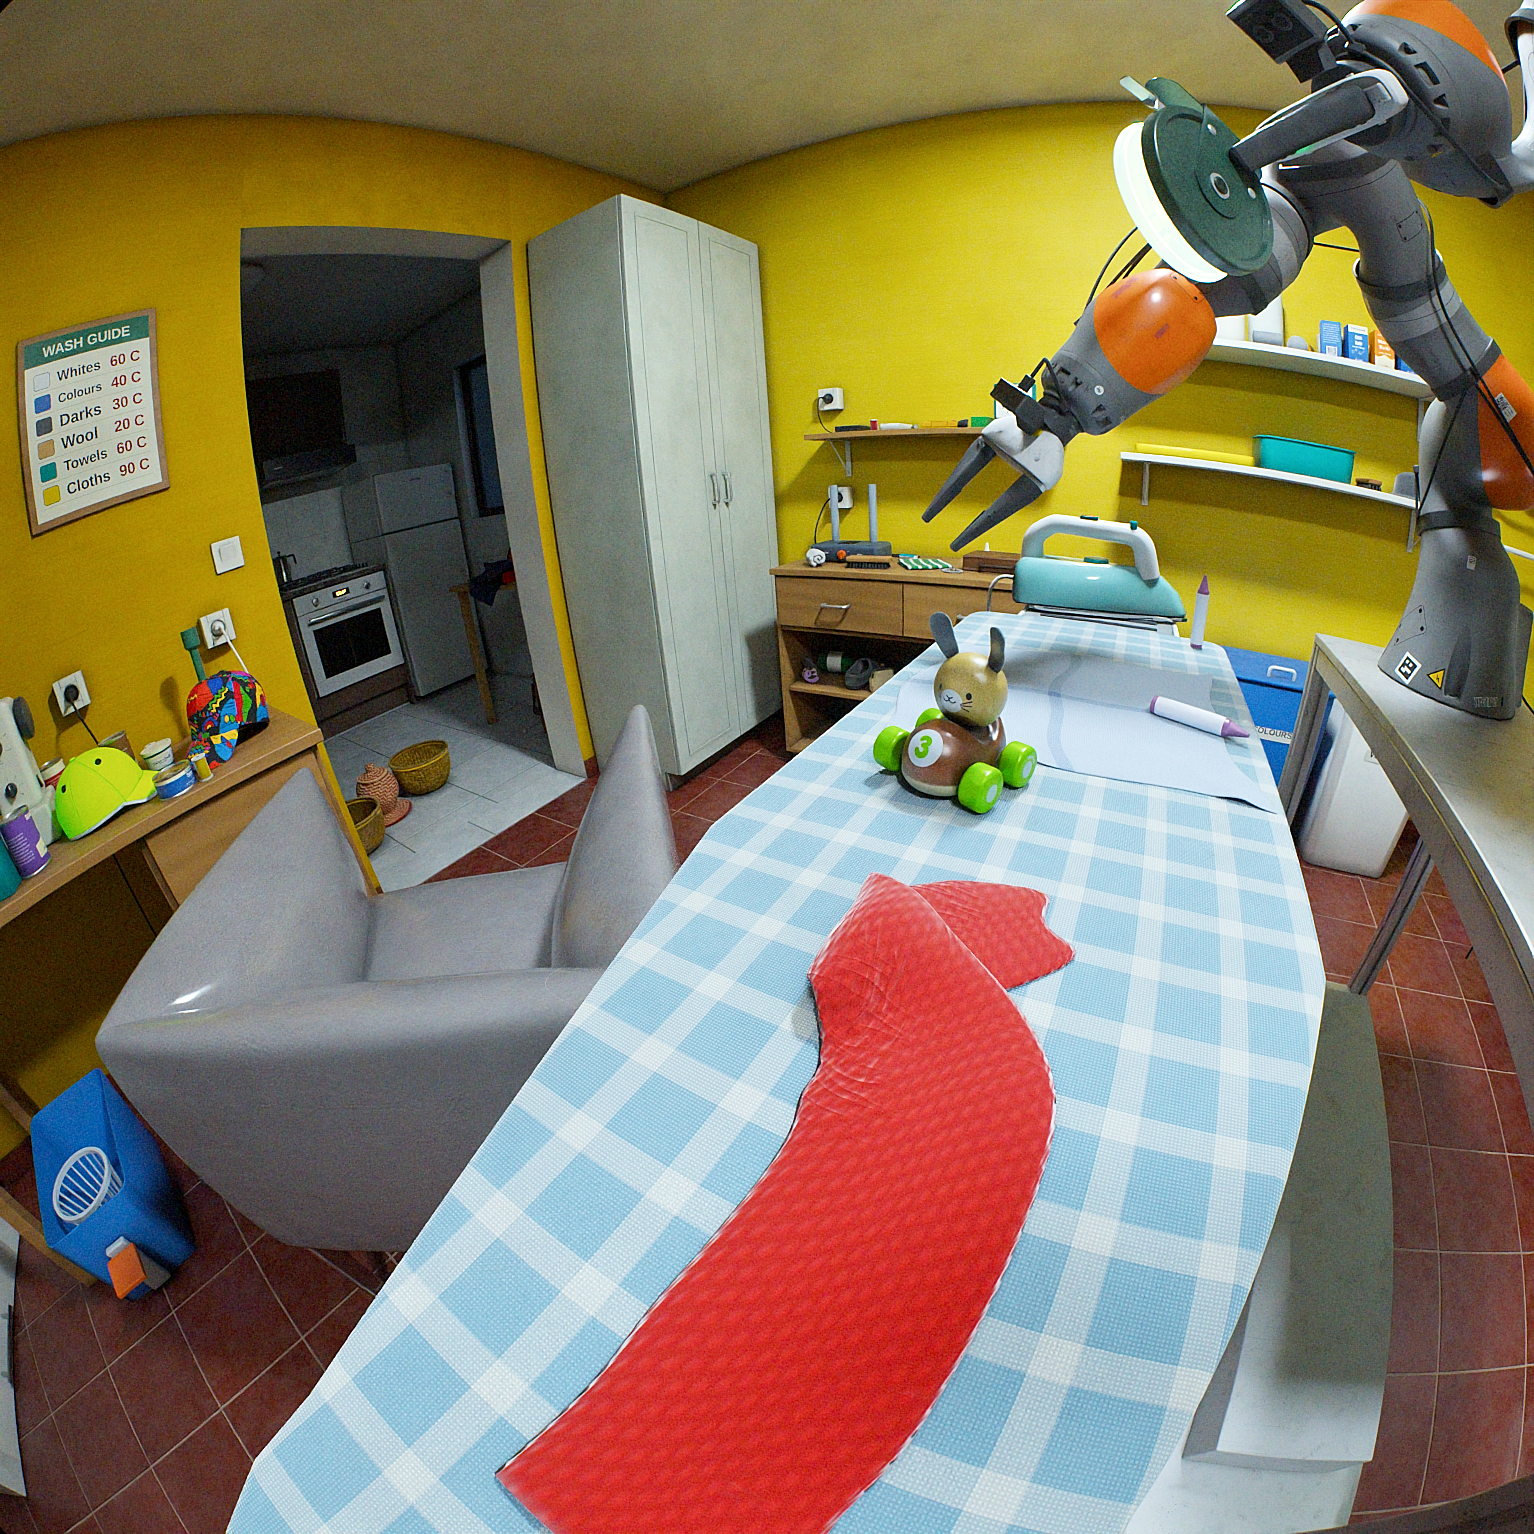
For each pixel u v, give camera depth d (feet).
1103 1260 0.468
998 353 5.701
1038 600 2.940
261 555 3.907
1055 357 1.730
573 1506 0.264
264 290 5.469
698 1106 0.698
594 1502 0.271
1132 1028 0.737
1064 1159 0.586
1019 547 6.602
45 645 2.371
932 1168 0.589
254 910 2.018
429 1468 0.273
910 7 2.612
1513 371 1.014
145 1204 1.847
